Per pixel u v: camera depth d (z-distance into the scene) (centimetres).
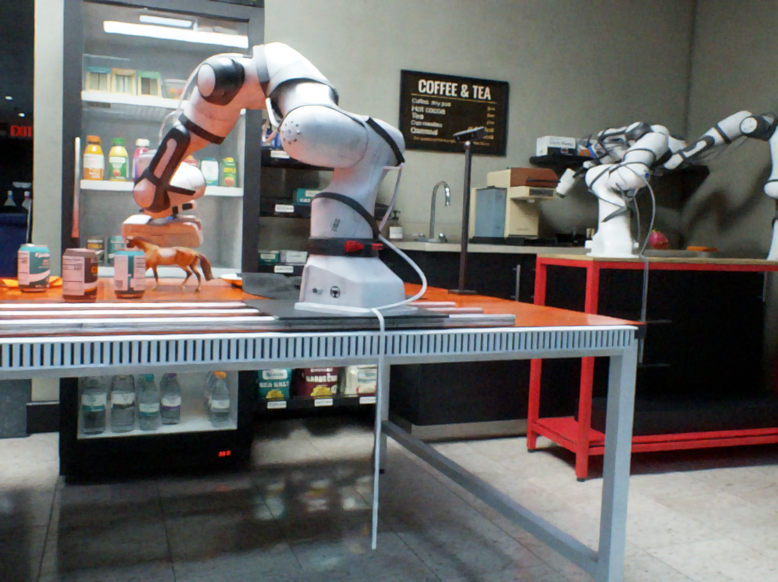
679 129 392.6
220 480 243.4
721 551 198.9
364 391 299.1
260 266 281.3
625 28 375.7
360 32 327.1
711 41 378.4
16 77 654.9
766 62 346.5
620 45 375.5
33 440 282.4
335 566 182.7
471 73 347.6
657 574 183.8
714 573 185.3
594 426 272.9
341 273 120.8
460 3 342.8
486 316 127.3
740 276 337.0
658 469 270.2
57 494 226.1
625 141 300.5
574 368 309.0
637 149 270.0
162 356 103.2
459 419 291.8
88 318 114.1
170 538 196.3
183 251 178.9
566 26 363.6
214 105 152.7
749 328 341.4
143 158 172.6
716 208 373.7
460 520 215.2
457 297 188.7
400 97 334.3
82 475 244.1
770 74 344.3
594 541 203.0
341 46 324.6
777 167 292.7
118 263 156.6
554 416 307.4
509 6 351.8
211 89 139.6
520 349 125.6
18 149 960.1
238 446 254.5
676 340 326.9
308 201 308.4
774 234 295.8
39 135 285.4
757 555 197.0
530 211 330.5
